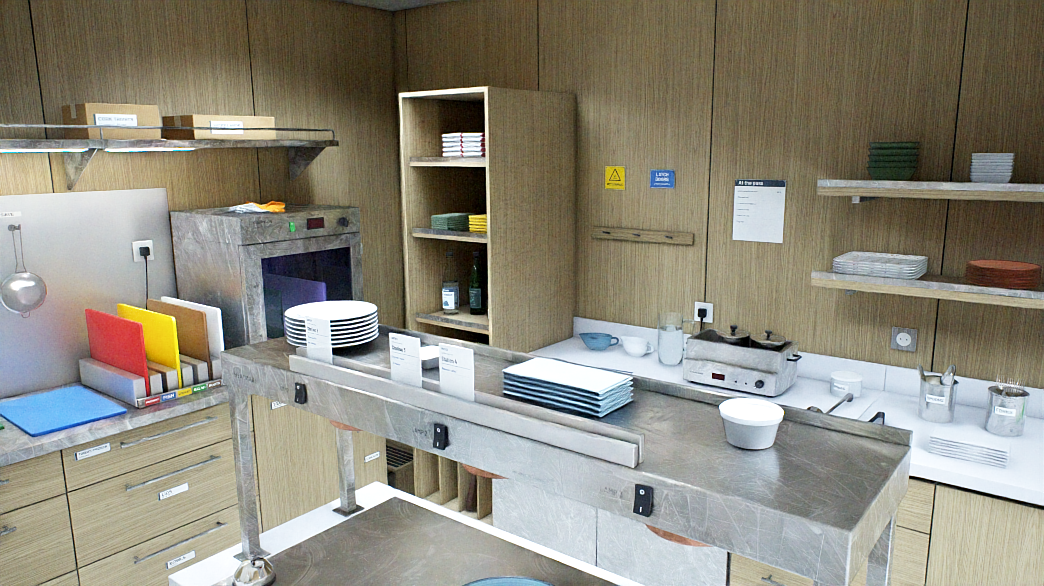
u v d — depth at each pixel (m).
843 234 2.874
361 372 1.371
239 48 3.454
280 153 3.685
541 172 3.361
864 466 1.025
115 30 3.025
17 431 2.518
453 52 3.917
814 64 2.839
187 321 2.990
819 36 2.813
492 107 3.051
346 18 3.902
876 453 1.068
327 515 1.925
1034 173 2.475
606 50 3.369
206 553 2.946
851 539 0.855
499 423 1.165
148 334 2.949
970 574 2.186
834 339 2.957
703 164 3.174
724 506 0.945
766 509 0.911
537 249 3.402
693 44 3.117
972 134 2.564
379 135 4.163
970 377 2.686
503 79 3.746
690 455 1.066
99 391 2.915
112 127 2.725
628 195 3.418
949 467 2.180
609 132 3.426
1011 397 2.377
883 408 2.673
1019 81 2.460
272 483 3.153
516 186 3.231
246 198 3.567
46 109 2.863
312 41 3.756
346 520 1.893
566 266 3.601
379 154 4.179
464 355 1.207
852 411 2.645
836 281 2.616
